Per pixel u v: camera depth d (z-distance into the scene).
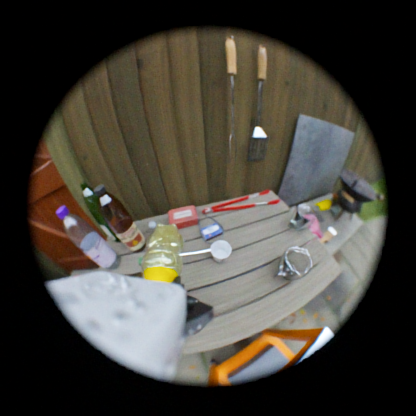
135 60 0.207
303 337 0.239
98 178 0.414
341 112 0.458
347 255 0.932
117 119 0.318
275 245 0.430
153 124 0.369
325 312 0.613
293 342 0.522
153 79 0.271
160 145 0.422
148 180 0.492
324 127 0.496
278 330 0.430
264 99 0.388
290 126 0.489
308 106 0.426
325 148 0.600
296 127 0.471
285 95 0.382
